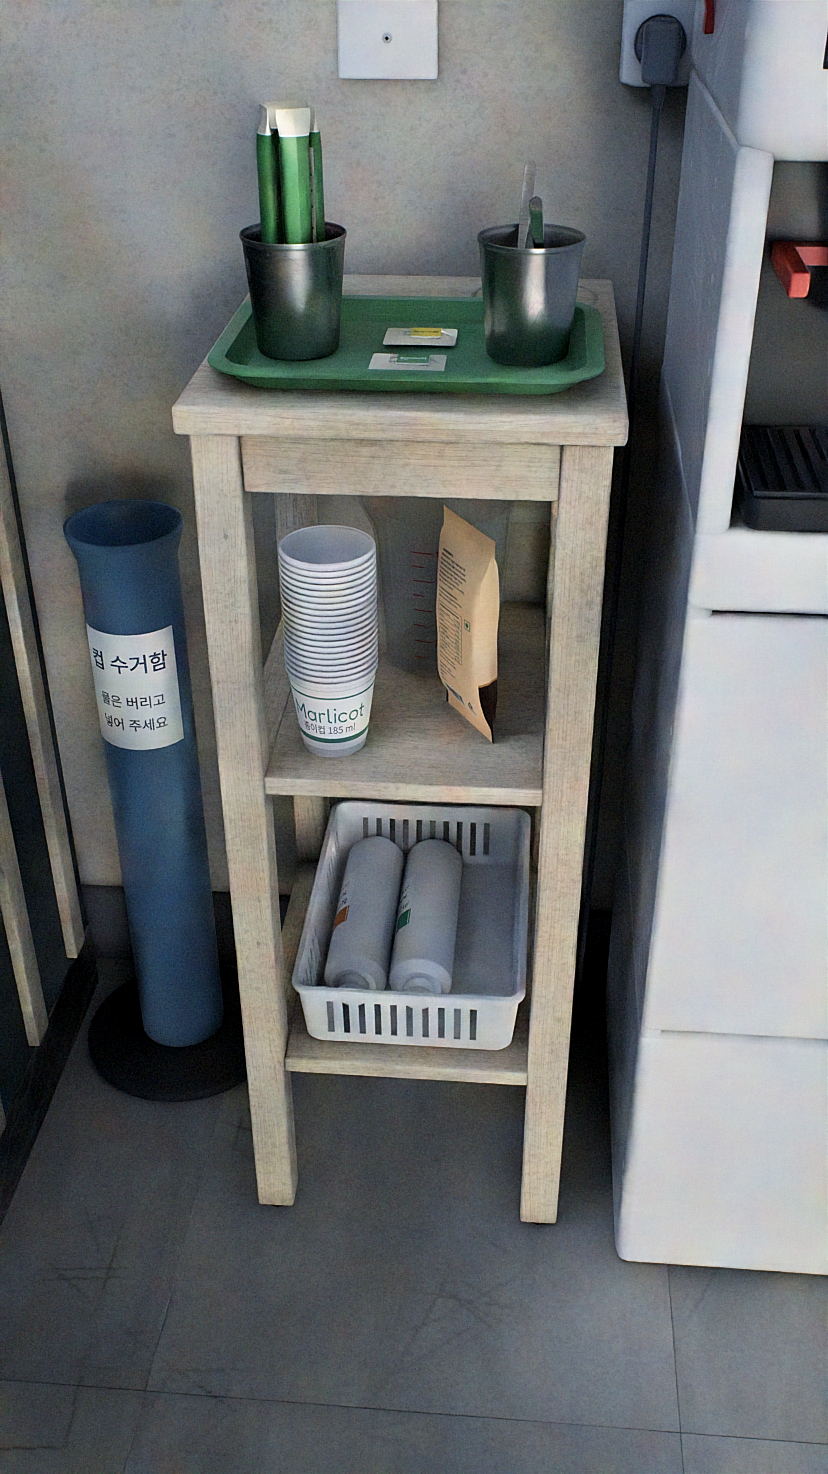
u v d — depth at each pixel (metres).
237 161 1.206
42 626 1.465
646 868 1.167
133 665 1.282
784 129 0.789
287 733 1.165
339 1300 1.293
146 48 1.165
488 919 1.427
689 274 1.035
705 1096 1.185
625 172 1.184
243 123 1.189
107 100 1.189
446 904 1.367
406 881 1.404
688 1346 1.252
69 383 1.323
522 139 1.177
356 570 1.044
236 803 1.121
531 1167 1.313
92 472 1.369
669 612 1.069
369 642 1.088
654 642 1.188
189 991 1.495
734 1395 1.213
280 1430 1.188
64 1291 1.302
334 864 1.450
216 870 1.615
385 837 1.497
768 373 0.990
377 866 1.409
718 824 1.039
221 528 0.996
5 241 1.259
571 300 0.983
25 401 1.336
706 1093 1.183
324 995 1.244
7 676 1.324
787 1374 1.229
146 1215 1.373
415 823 1.486
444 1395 1.214
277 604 1.428
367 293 1.171
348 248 1.236
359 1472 1.158
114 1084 1.506
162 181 1.220
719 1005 1.131
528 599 1.401
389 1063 1.266
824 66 0.770
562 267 0.959
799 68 0.772
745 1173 1.230
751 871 1.059
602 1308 1.285
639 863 1.241
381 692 1.220
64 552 1.417
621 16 1.123
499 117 1.170
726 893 1.072
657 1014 1.142
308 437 0.948
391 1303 1.290
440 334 1.040
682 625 0.977
